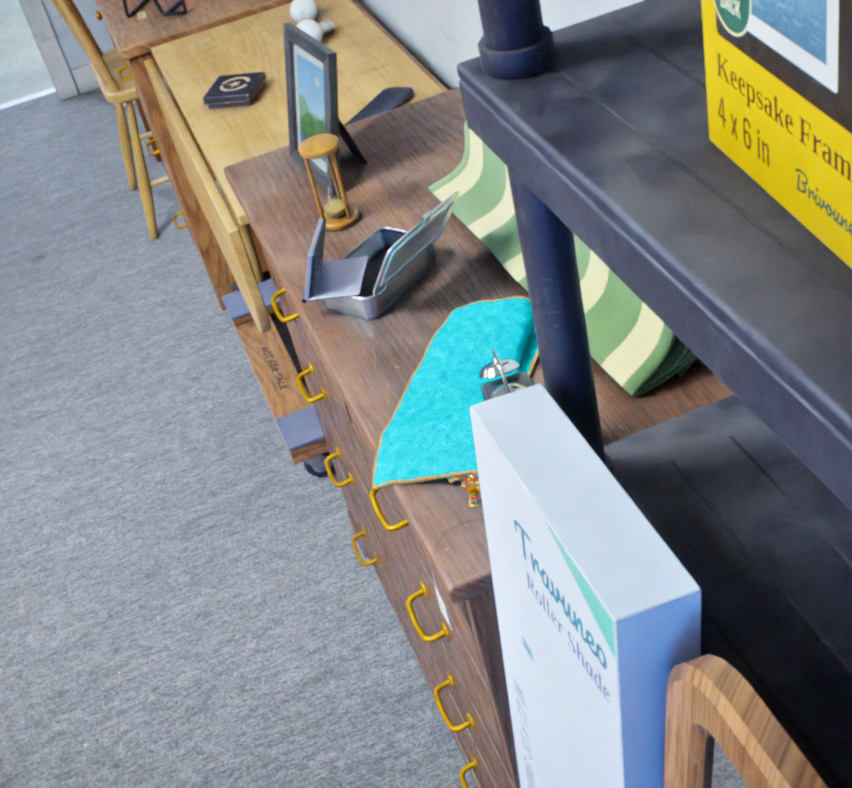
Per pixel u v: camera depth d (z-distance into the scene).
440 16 2.302
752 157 0.635
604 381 1.341
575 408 0.977
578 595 0.822
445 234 1.648
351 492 2.153
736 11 0.598
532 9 0.778
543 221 0.869
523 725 1.143
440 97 1.983
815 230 0.590
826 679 0.853
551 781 1.100
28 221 3.862
